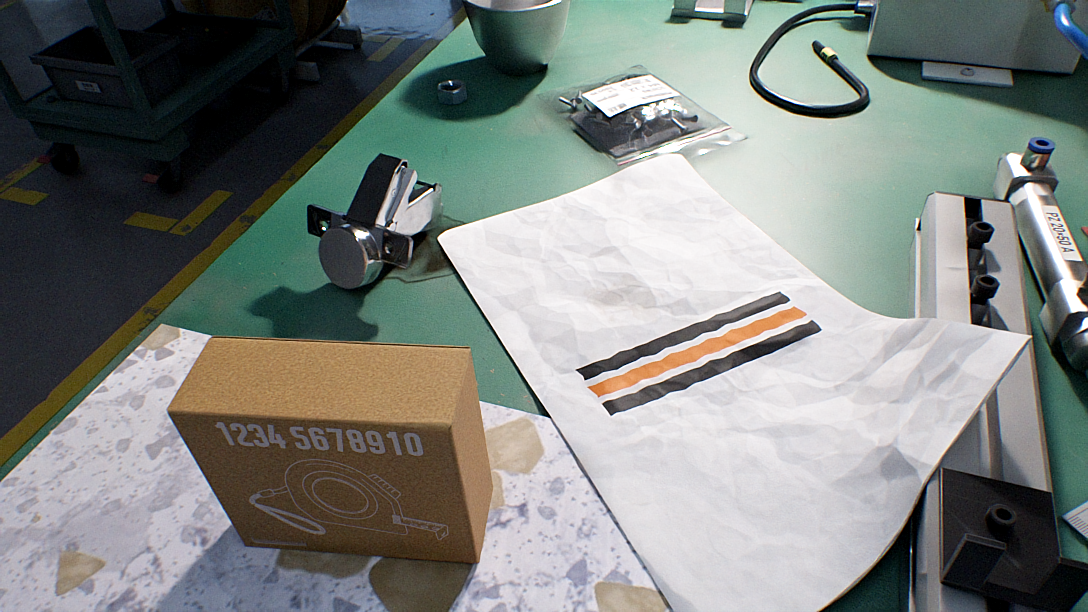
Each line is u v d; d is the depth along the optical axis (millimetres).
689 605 279
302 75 2438
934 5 556
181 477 333
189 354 389
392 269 434
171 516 319
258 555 304
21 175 2125
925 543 258
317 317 408
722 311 395
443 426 242
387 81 2440
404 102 580
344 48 2639
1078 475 316
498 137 536
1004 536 250
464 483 264
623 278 418
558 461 330
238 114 2326
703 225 449
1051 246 389
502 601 285
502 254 437
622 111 532
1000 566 243
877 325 365
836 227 444
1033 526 252
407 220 430
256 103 2373
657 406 350
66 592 296
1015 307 332
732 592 282
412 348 267
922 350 320
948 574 237
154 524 317
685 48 625
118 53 1733
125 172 2112
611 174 495
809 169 489
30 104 2015
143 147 1943
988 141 503
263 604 289
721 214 456
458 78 605
